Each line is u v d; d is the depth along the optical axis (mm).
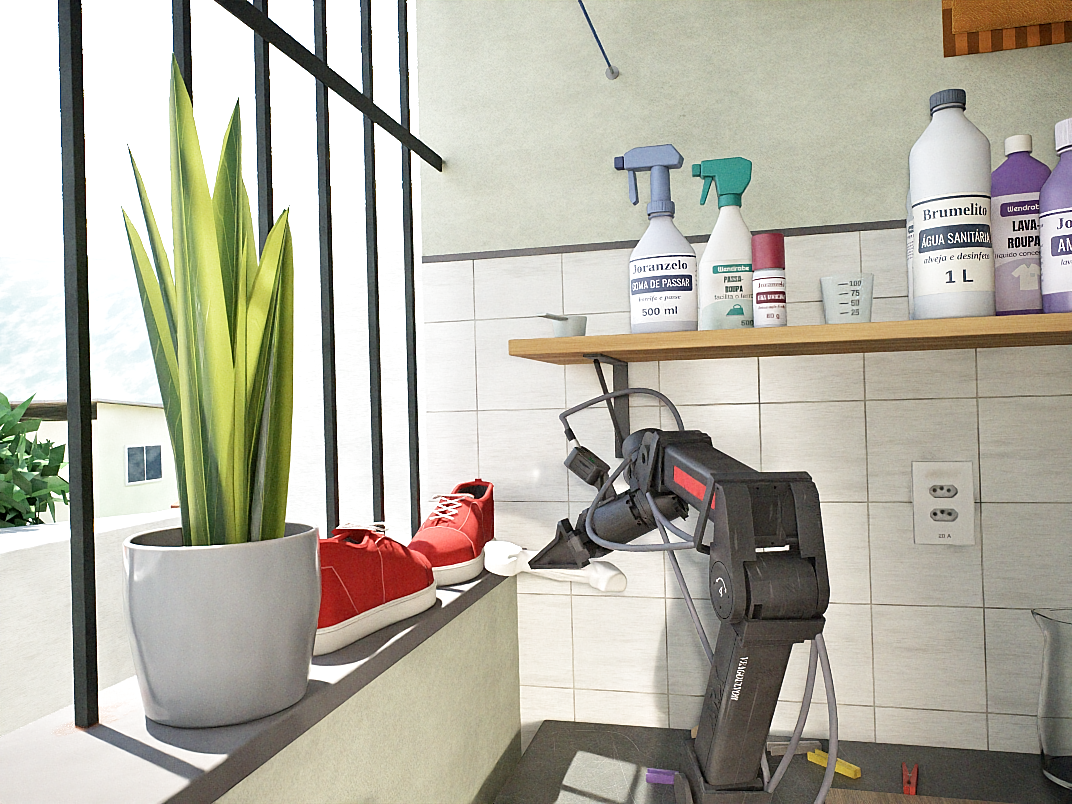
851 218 1223
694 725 1280
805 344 989
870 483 1217
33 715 2339
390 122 1179
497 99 1359
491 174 1361
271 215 877
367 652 788
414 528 1249
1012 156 1095
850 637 1224
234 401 641
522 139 1348
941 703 1193
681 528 1285
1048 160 1159
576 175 1326
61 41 619
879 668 1214
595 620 1318
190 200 614
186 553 592
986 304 943
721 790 793
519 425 1350
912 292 1083
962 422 1186
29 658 2331
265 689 618
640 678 1301
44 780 528
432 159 1339
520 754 1342
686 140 1283
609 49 1313
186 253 617
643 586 1299
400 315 2960
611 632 1312
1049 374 1158
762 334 966
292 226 3067
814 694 1236
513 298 1352
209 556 594
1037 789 1052
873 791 1058
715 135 1272
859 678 1220
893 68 1209
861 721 1220
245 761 578
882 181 1212
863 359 1219
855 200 1222
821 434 1234
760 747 778
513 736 1306
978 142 943
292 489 3068
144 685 615
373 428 1124
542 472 1340
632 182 1072
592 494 1320
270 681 620
